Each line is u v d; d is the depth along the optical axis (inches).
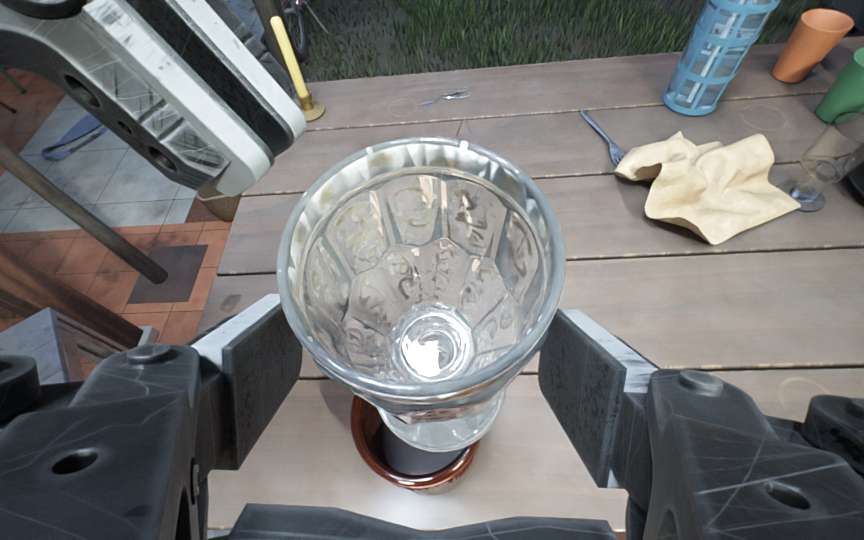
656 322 21.80
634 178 26.12
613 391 2.53
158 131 2.94
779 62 30.86
